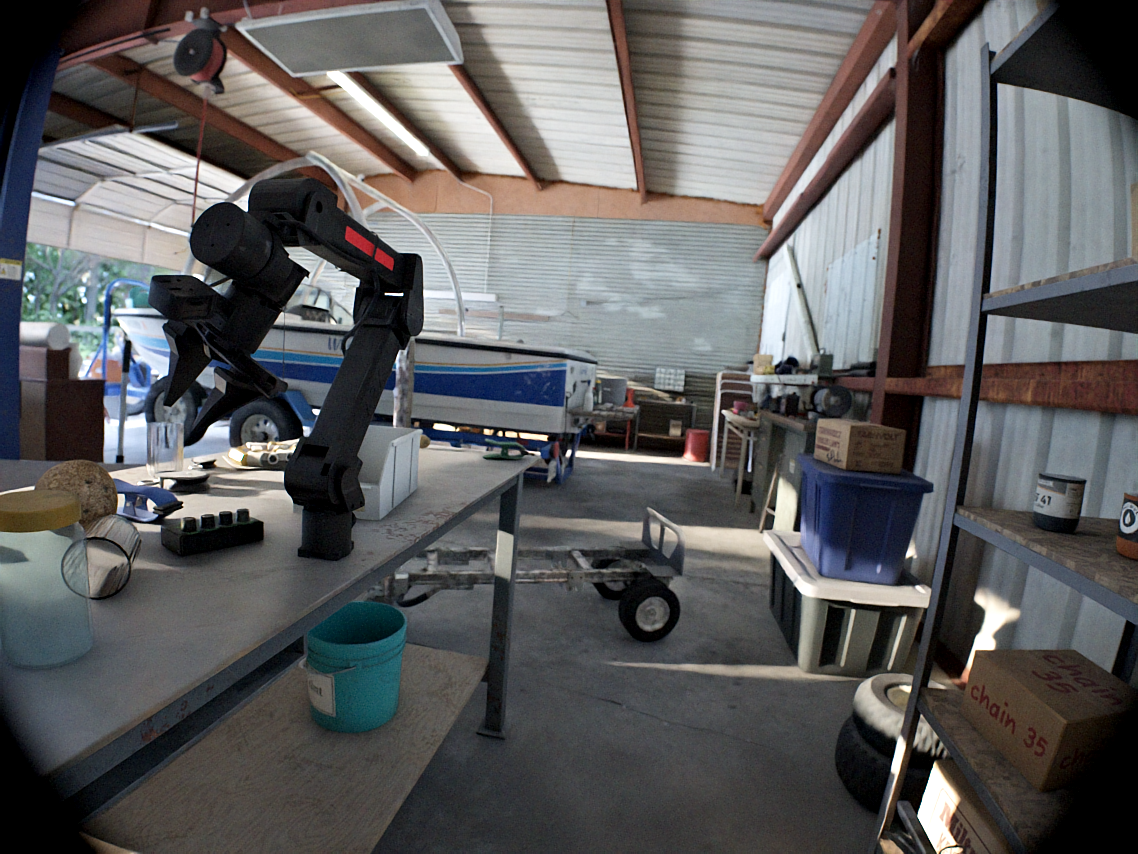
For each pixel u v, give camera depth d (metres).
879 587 2.043
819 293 5.014
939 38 2.503
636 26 4.139
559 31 4.377
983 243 0.998
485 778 1.418
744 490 5.516
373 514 0.869
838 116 4.572
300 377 4.586
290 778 1.060
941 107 2.624
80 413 3.315
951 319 2.509
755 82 4.693
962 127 2.431
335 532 0.685
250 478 1.058
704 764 1.537
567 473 5.305
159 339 5.055
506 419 4.388
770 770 1.518
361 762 1.141
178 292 0.462
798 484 3.211
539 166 7.899
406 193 8.830
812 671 2.081
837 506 2.061
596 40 4.429
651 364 8.356
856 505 2.053
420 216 8.818
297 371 4.582
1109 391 1.223
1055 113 1.698
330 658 1.202
